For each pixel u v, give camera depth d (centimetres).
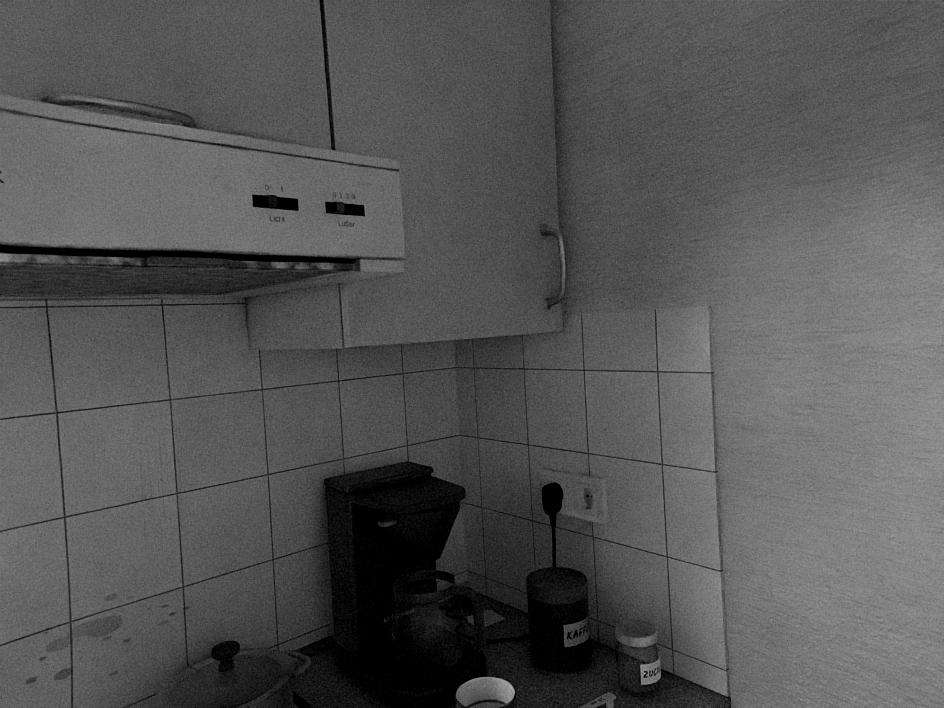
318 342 97.6
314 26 88.1
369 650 114.9
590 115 115.5
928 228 80.9
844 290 87.7
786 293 93.1
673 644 110.5
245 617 116.5
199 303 111.0
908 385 83.4
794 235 91.8
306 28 87.3
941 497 82.1
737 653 103.1
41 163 55.8
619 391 114.1
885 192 83.7
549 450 127.5
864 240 85.7
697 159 101.4
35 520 96.9
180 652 109.7
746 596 101.1
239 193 66.2
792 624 96.4
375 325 94.1
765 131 93.7
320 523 125.5
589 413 119.4
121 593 104.0
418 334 99.0
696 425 103.9
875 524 87.4
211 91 79.4
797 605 95.7
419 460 140.4
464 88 104.8
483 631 106.2
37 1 69.1
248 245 66.7
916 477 83.7
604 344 115.7
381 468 123.3
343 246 73.7
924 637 85.1
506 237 110.9
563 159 120.5
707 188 100.5
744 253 97.0
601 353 116.3
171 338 108.2
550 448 127.2
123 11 73.7
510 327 111.7
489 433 140.1
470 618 134.1
